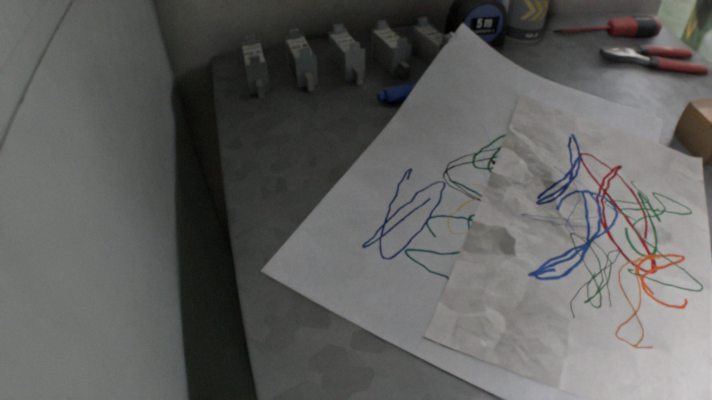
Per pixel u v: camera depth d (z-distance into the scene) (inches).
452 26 20.10
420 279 12.45
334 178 15.08
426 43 19.27
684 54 21.49
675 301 11.70
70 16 7.71
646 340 10.94
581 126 17.03
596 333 11.16
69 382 5.27
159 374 9.25
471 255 12.93
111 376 6.71
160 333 10.18
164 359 9.93
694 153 15.98
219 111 17.64
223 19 19.65
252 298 12.07
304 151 15.98
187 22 19.18
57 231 6.04
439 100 17.48
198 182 22.37
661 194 14.59
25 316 4.63
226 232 30.07
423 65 19.86
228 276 26.27
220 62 20.23
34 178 5.58
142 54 14.11
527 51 21.06
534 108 17.63
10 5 5.23
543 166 15.44
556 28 23.04
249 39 18.39
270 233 13.55
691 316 11.34
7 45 5.12
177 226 15.10
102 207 8.21
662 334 11.03
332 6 20.83
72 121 7.33
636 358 10.61
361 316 11.70
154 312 10.14
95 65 9.04
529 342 11.09
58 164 6.48
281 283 12.40
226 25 19.92
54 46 6.82
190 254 16.33
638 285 12.11
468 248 13.09
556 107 17.88
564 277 12.36
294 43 18.58
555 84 18.55
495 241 13.26
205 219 22.16
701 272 12.34
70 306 5.93
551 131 16.77
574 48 21.56
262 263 12.83
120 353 7.39
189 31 19.53
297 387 10.44
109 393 6.44
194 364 12.69
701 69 20.38
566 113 17.58
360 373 10.69
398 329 11.45
